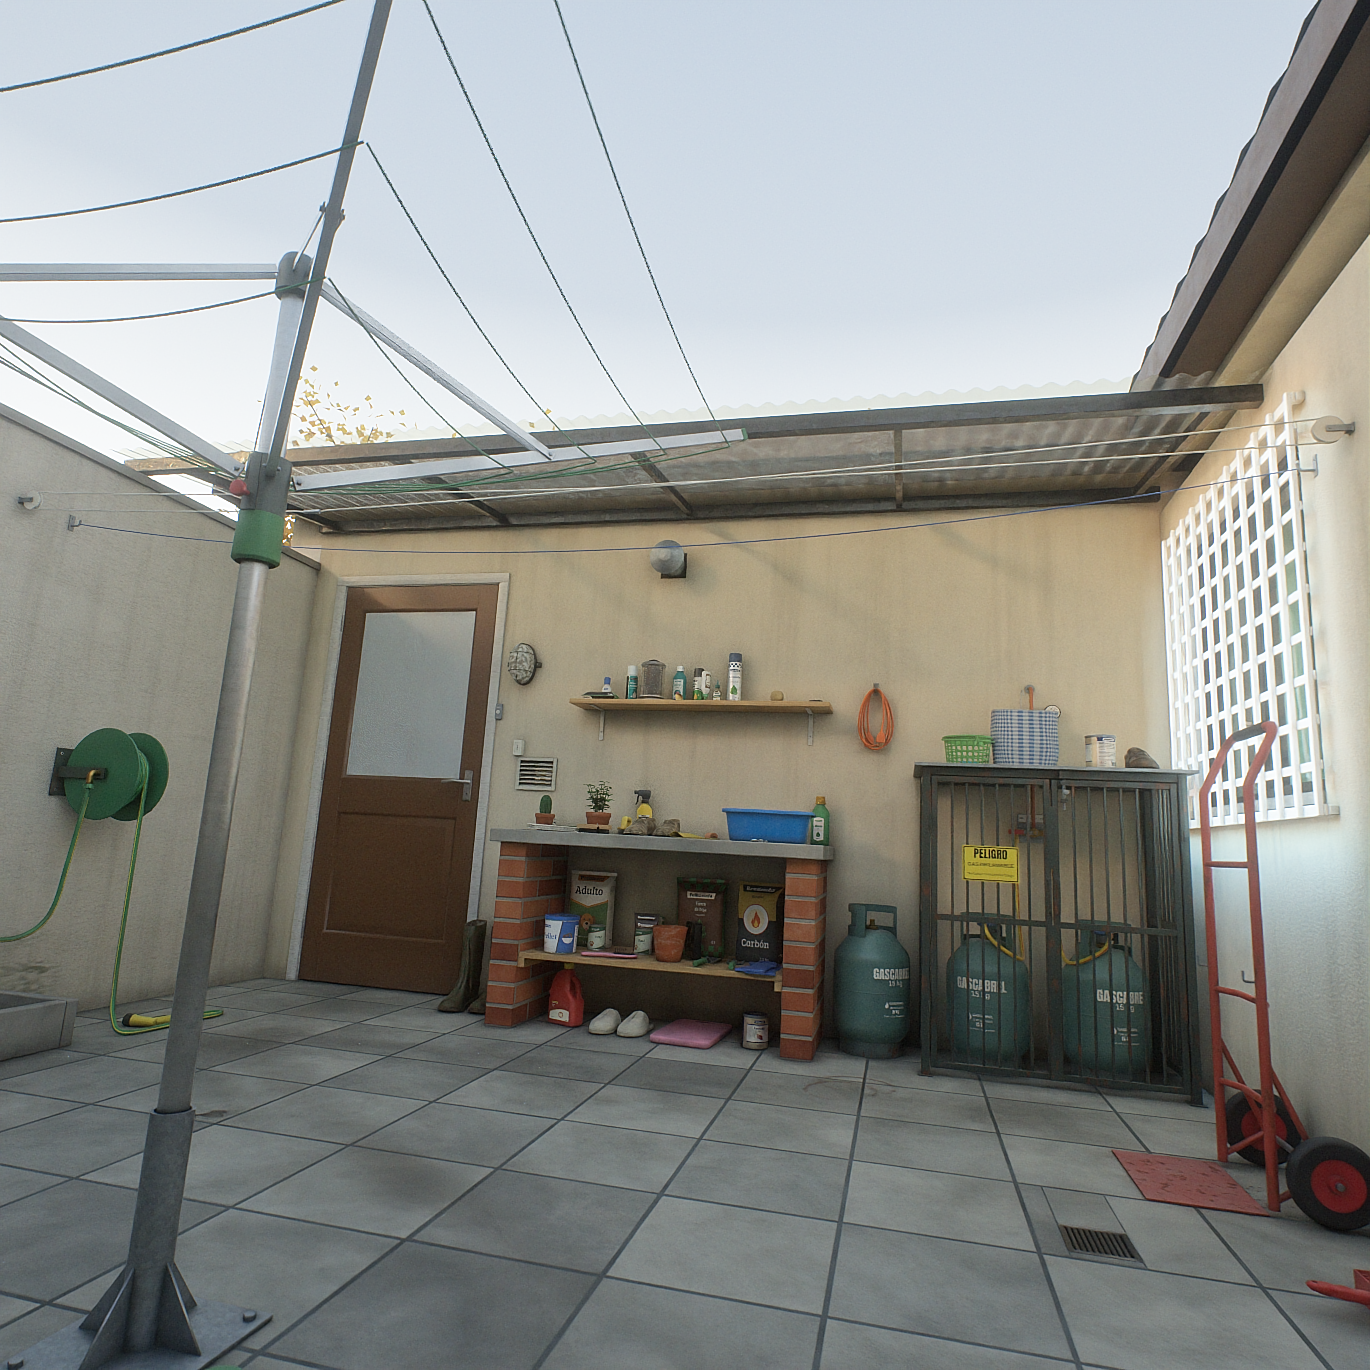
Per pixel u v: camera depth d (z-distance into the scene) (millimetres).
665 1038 3406
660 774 4106
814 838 3794
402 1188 1903
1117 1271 1695
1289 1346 1456
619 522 4401
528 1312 1436
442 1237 1687
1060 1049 3051
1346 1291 1544
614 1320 1426
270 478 1500
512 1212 1815
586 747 4220
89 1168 1916
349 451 3475
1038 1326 1477
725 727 4075
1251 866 2149
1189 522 3297
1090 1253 1767
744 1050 3380
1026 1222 1906
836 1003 3472
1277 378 2590
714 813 4010
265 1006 3698
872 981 3381
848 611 4041
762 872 3907
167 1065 1334
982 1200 2013
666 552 4129
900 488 3744
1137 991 3121
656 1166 2116
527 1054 3131
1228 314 2782
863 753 3901
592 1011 3970
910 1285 1596
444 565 4605
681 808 4051
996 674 3830
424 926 4250
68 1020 2899
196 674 3971
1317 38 1957
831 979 3751
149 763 3390
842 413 3007
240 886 4246
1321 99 1994
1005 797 3724
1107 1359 1389
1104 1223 1921
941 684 3878
